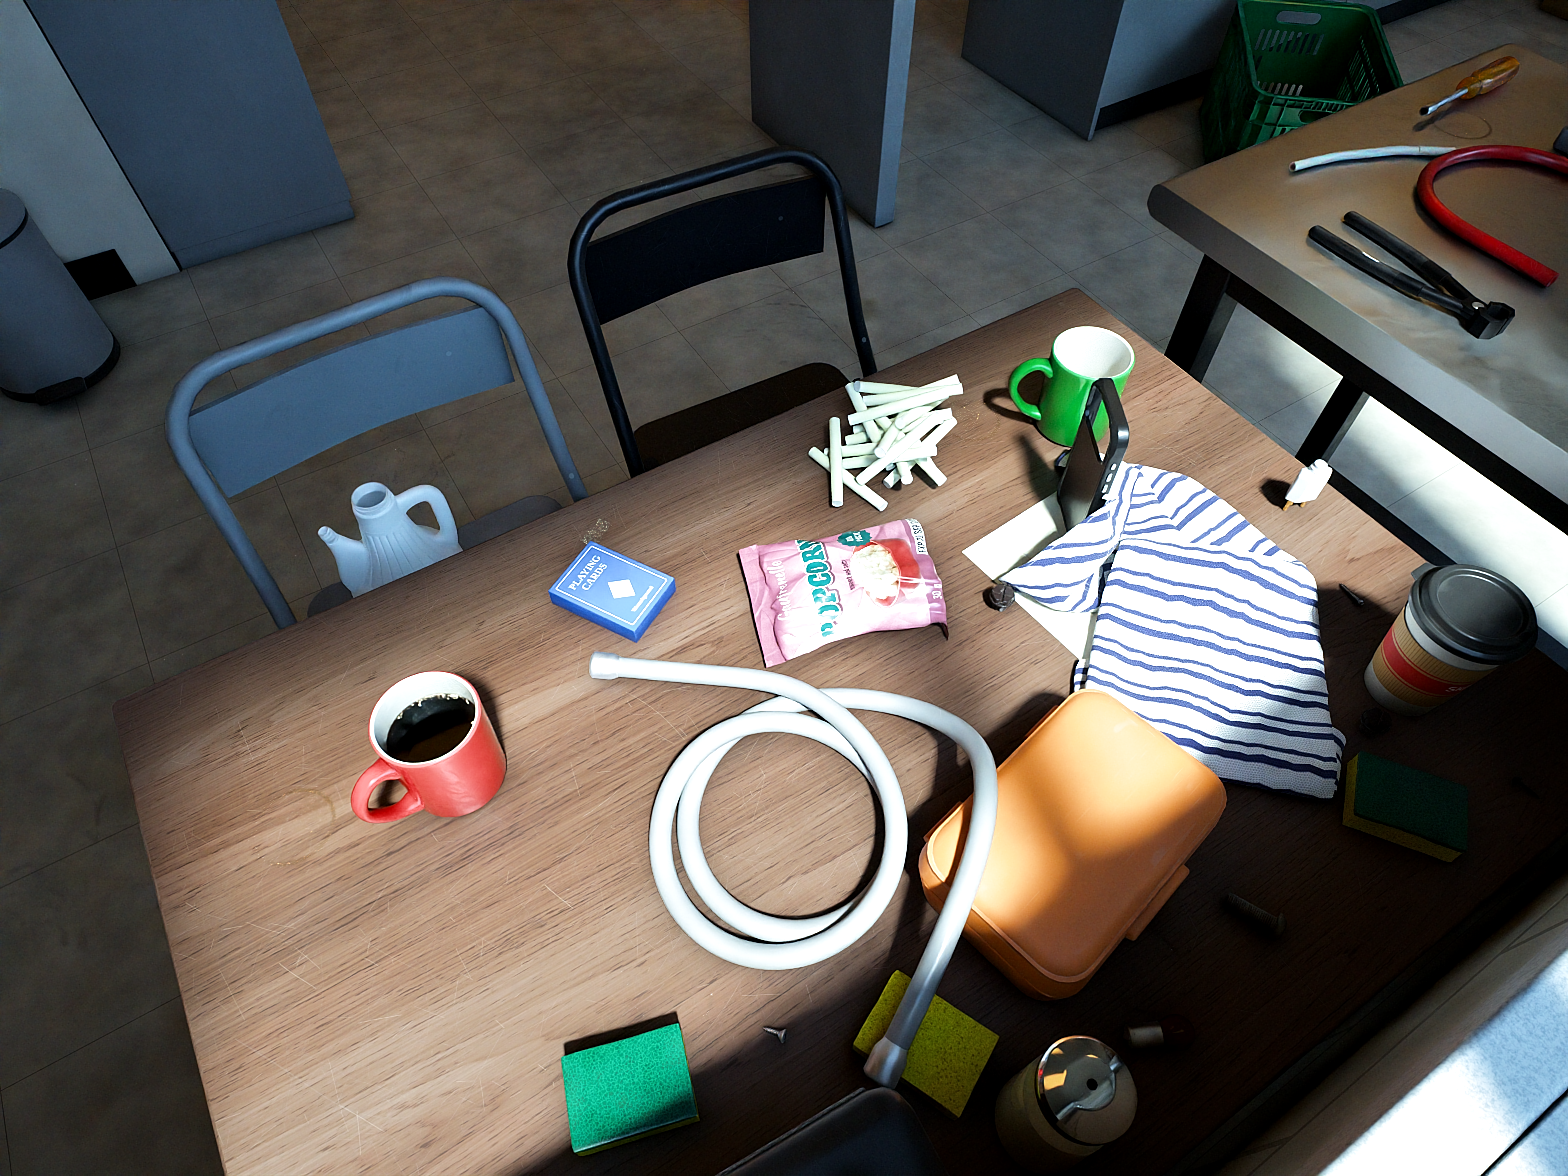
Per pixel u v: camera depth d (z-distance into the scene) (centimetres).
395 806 73.9
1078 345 98.9
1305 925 71.8
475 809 76.2
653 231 126.8
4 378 206.1
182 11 204.1
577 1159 62.7
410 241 246.8
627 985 69.0
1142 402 104.7
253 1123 63.8
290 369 108.6
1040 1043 66.9
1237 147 245.0
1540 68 118.2
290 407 111.2
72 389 207.5
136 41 203.4
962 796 77.7
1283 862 74.6
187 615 178.4
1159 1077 65.7
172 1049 135.2
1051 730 72.9
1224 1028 67.6
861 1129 50.2
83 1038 136.0
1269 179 103.5
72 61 200.1
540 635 86.6
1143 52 263.8
